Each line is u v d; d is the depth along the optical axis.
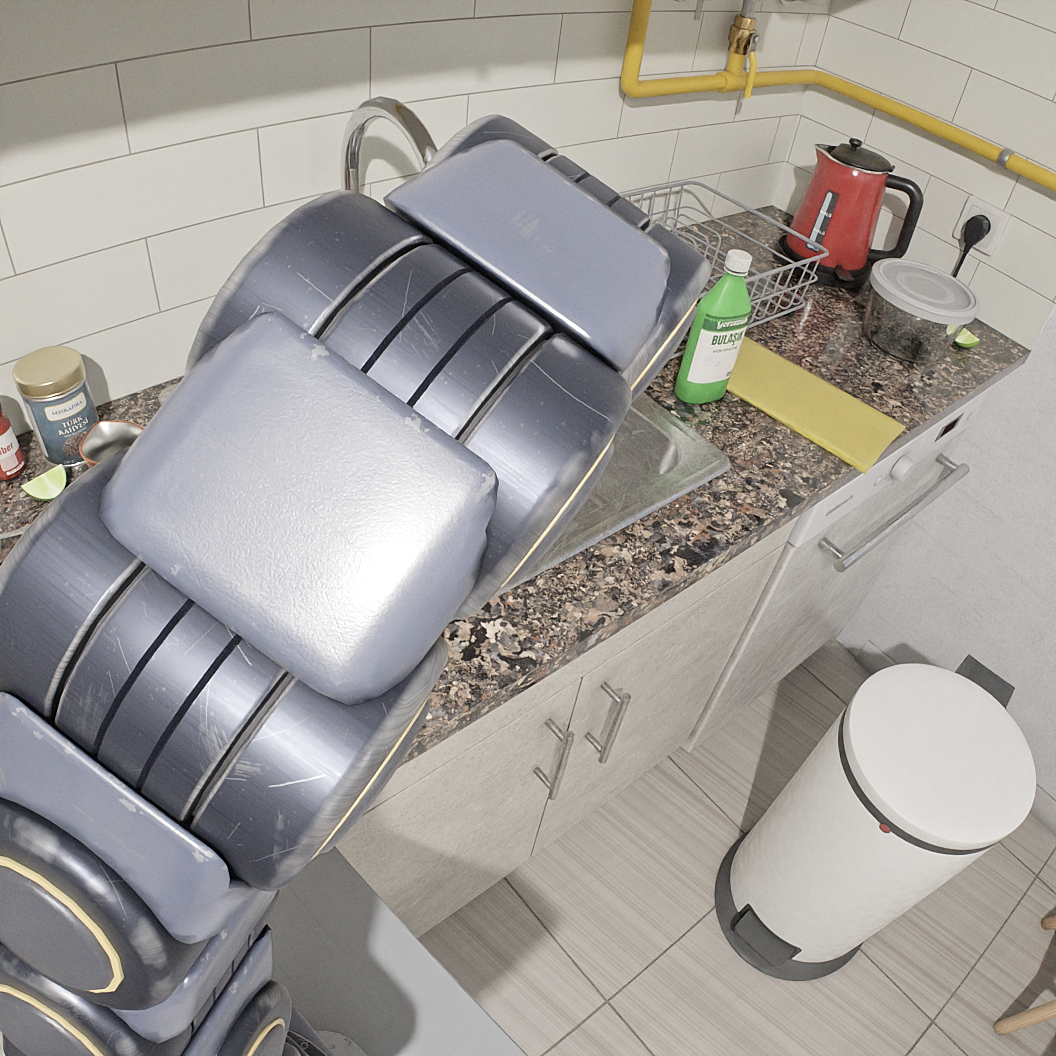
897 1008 1.367
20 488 0.839
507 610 0.793
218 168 0.859
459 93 0.994
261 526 0.111
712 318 0.968
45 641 0.109
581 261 0.139
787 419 1.058
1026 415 1.377
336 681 0.111
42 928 0.128
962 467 1.402
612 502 0.913
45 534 0.109
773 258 1.426
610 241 0.147
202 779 0.111
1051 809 1.631
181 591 0.110
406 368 0.115
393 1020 0.557
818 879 1.214
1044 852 1.613
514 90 1.043
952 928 1.483
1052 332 1.276
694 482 0.950
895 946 1.453
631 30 1.054
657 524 0.899
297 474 0.111
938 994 1.387
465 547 0.114
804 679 1.898
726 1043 1.312
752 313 1.266
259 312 0.114
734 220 1.530
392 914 0.613
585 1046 1.294
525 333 0.124
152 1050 0.159
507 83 1.029
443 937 1.407
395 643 0.113
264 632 0.110
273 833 0.111
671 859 1.555
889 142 1.355
